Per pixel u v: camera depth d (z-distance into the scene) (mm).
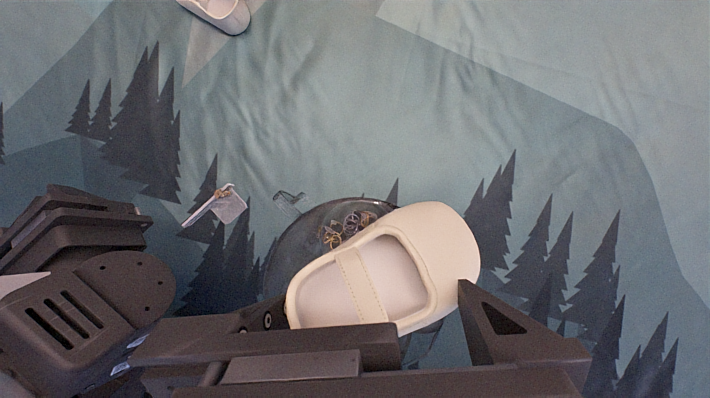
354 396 69
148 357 88
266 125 381
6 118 378
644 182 389
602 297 399
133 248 258
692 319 402
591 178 389
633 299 399
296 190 387
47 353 135
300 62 377
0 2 369
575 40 377
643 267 397
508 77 380
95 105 378
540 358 95
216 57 375
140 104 378
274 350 84
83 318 150
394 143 384
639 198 391
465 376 69
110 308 160
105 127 380
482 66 378
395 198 388
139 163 383
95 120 379
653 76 381
